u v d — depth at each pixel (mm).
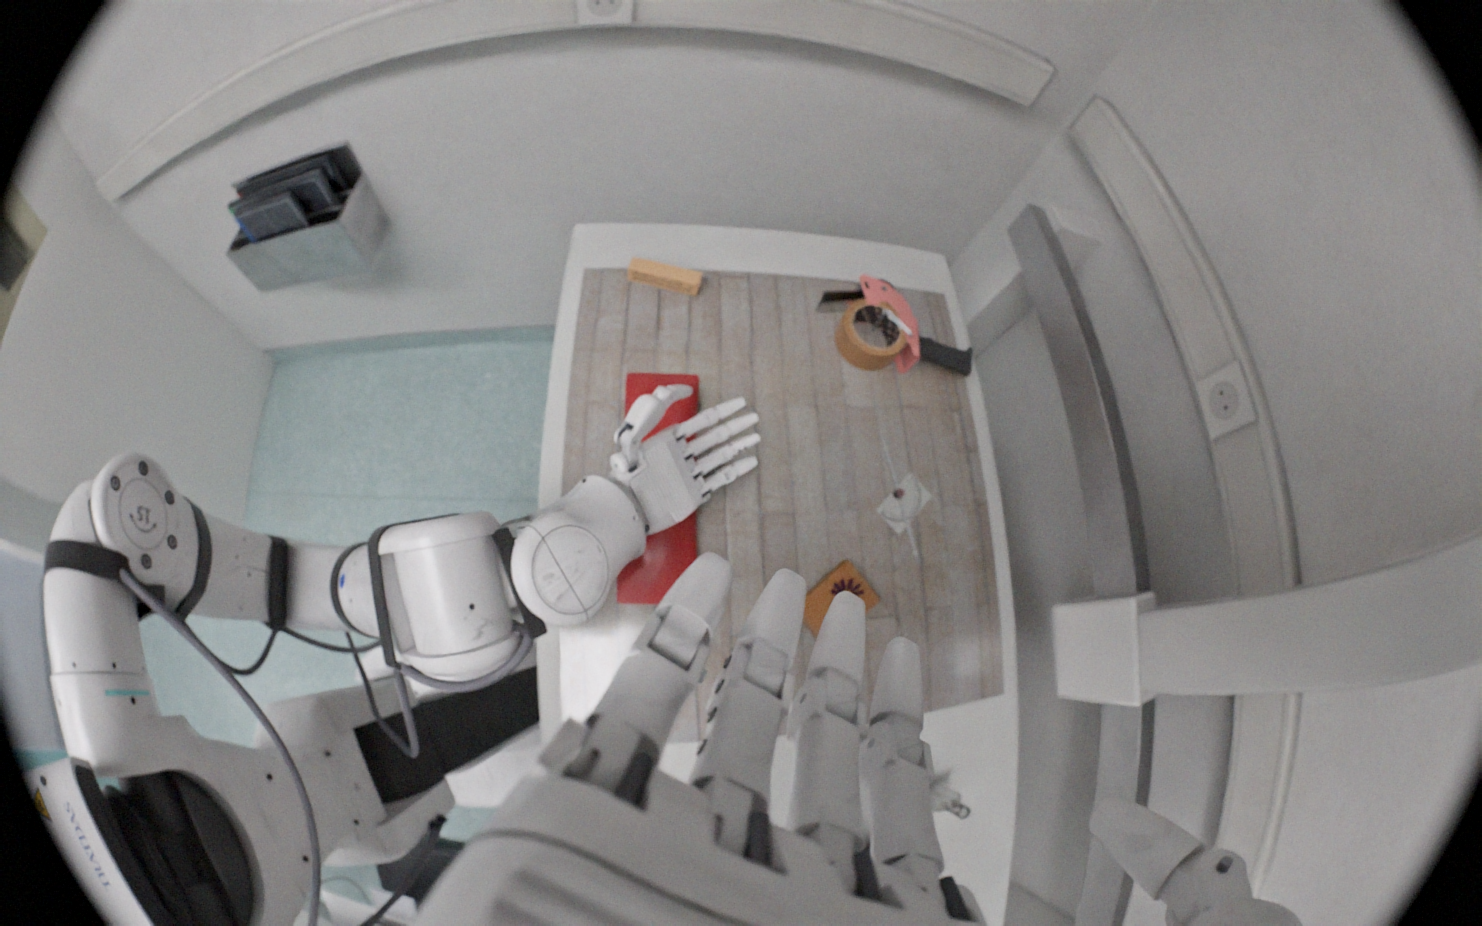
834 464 674
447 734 542
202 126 336
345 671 1085
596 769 55
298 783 166
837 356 725
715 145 831
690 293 709
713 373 683
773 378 696
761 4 505
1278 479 360
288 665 1031
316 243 687
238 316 975
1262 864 212
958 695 606
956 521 681
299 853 175
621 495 363
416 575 245
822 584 598
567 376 648
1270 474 371
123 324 475
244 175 543
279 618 309
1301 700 284
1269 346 385
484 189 850
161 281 605
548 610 287
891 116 757
